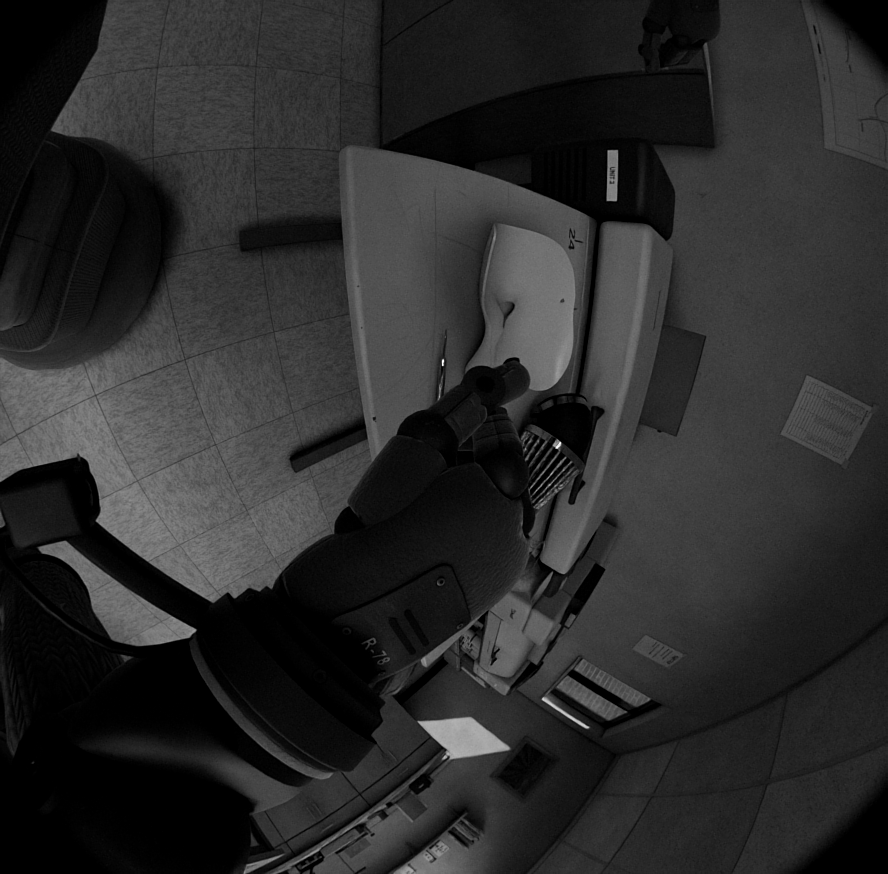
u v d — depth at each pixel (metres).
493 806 1.725
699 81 0.263
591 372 0.428
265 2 0.298
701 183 0.589
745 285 0.633
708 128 0.417
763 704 0.807
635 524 1.222
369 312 0.175
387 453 0.099
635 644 1.430
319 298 0.978
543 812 1.608
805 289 0.496
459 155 0.976
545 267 0.255
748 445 0.781
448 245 0.198
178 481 0.796
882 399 0.382
